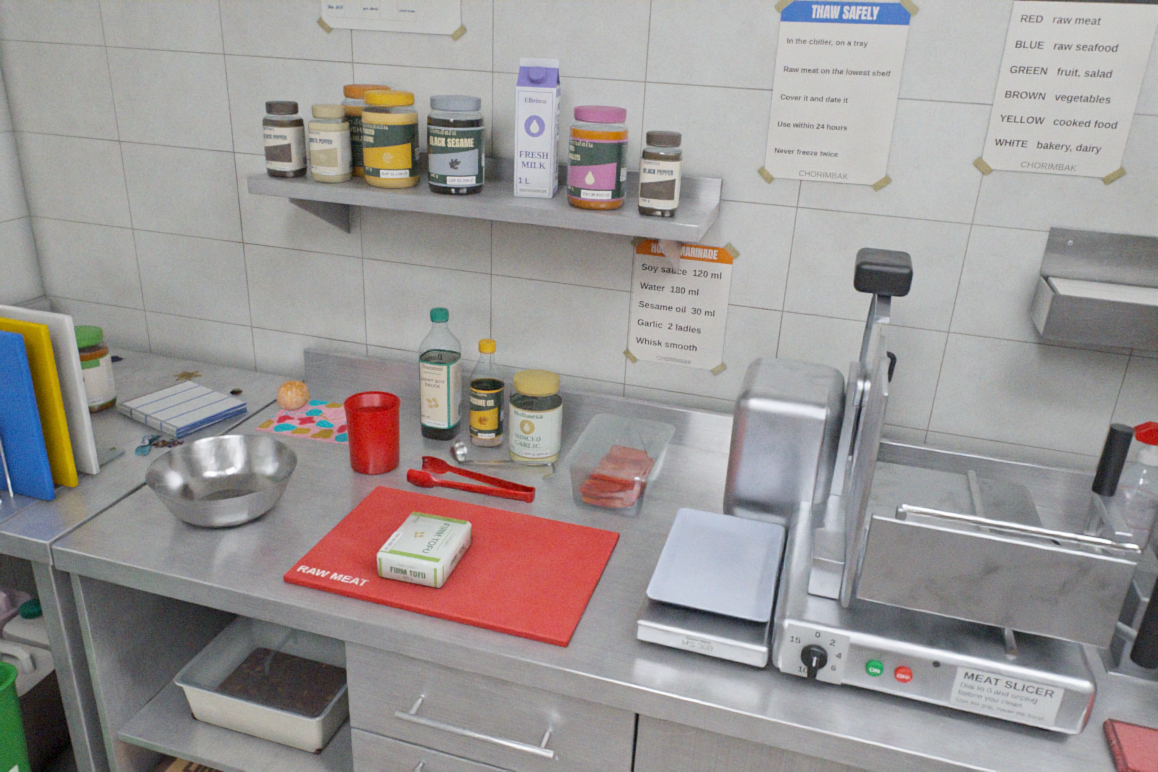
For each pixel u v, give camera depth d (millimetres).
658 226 1496
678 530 1425
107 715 1579
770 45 1568
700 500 1647
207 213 2034
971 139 1529
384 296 1977
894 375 1712
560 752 1294
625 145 1530
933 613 1194
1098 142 1475
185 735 1605
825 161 1608
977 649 1129
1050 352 1615
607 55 1654
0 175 2094
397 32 1754
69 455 1560
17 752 1543
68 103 2037
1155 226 1496
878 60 1525
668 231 1495
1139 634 1031
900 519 1077
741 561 1369
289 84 1861
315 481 1652
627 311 1823
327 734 1582
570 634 1260
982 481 1547
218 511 1428
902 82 1529
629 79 1658
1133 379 1591
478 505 1570
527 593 1340
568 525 1522
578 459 1777
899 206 1601
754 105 1611
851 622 1169
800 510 1432
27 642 1930
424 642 1268
